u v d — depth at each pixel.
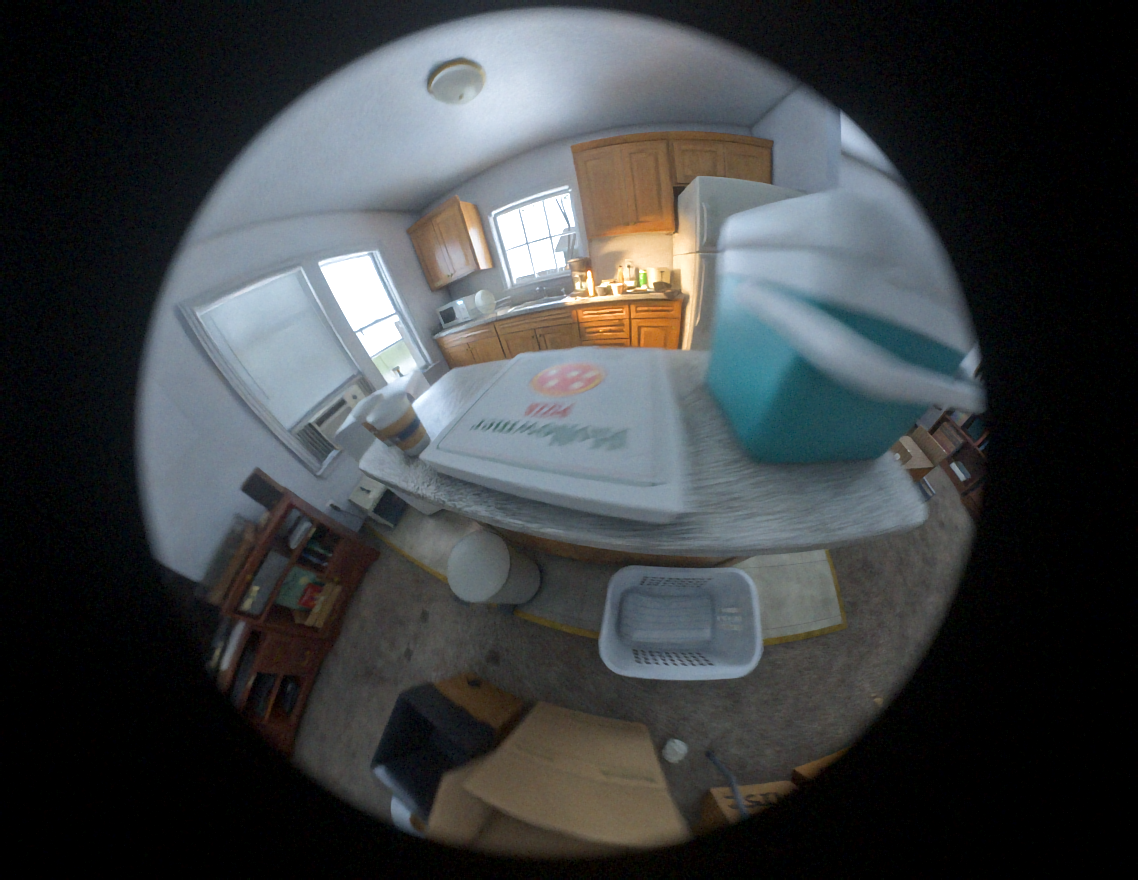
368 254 1.105
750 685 0.314
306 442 0.927
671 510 0.152
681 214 0.913
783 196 0.395
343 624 0.665
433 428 0.409
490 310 1.784
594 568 0.886
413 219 1.314
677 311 1.290
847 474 0.136
